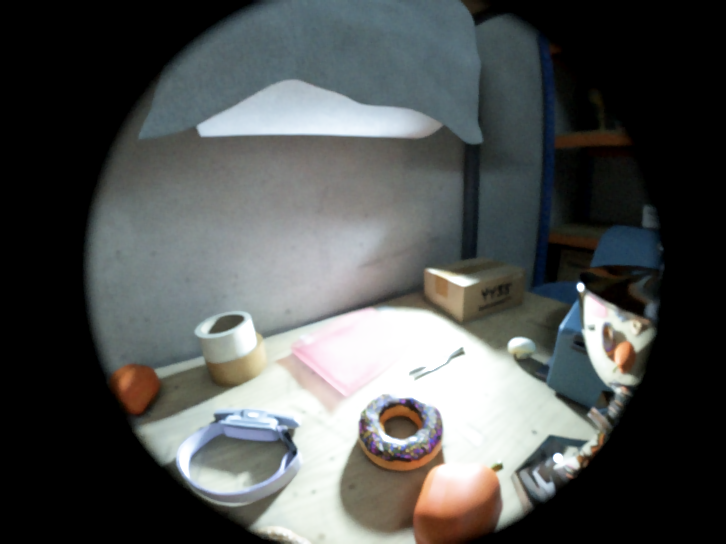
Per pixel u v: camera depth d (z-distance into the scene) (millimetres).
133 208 388
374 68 220
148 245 413
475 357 436
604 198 1141
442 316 587
